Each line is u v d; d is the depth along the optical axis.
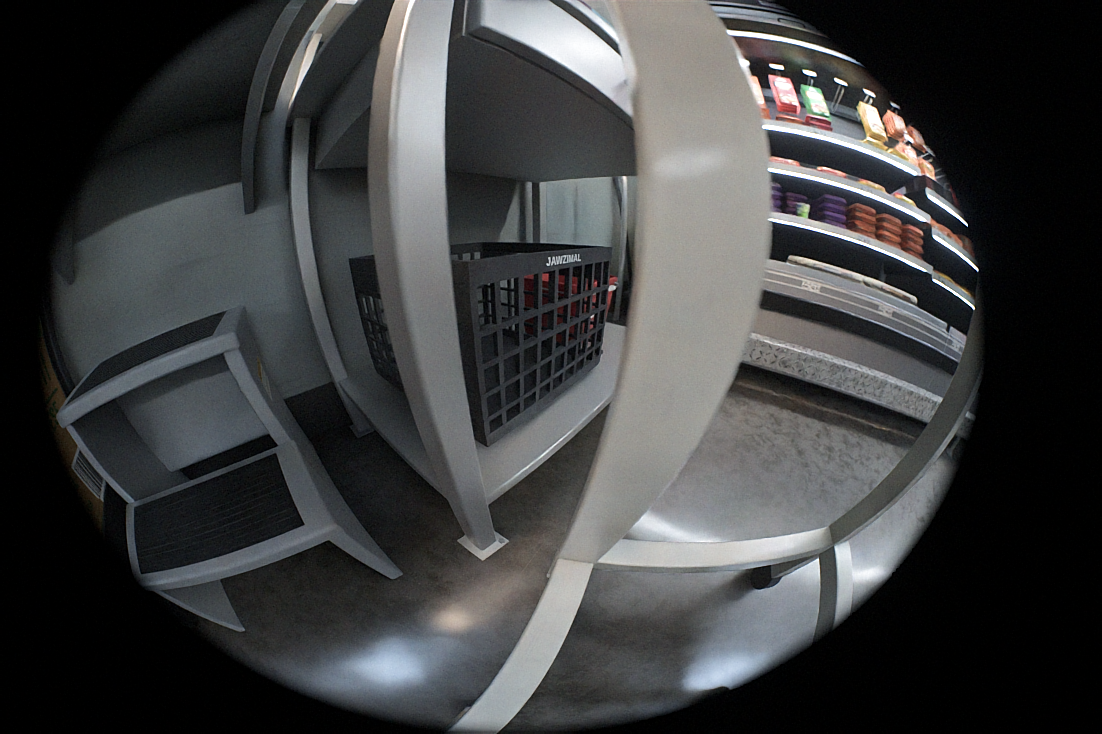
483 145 0.386
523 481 0.492
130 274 0.172
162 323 0.259
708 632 0.105
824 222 0.571
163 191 0.171
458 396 0.193
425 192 0.127
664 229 0.064
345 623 0.151
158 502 0.099
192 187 0.223
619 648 0.128
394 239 0.127
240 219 0.336
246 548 0.123
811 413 0.534
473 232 0.769
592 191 1.146
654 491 0.108
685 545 0.176
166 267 0.242
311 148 0.374
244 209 0.325
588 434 0.618
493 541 0.343
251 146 0.208
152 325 0.240
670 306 0.073
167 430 0.236
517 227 0.888
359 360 0.640
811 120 0.367
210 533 0.115
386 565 0.254
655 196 0.060
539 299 0.346
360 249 0.557
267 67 0.089
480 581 0.278
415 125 0.104
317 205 0.446
